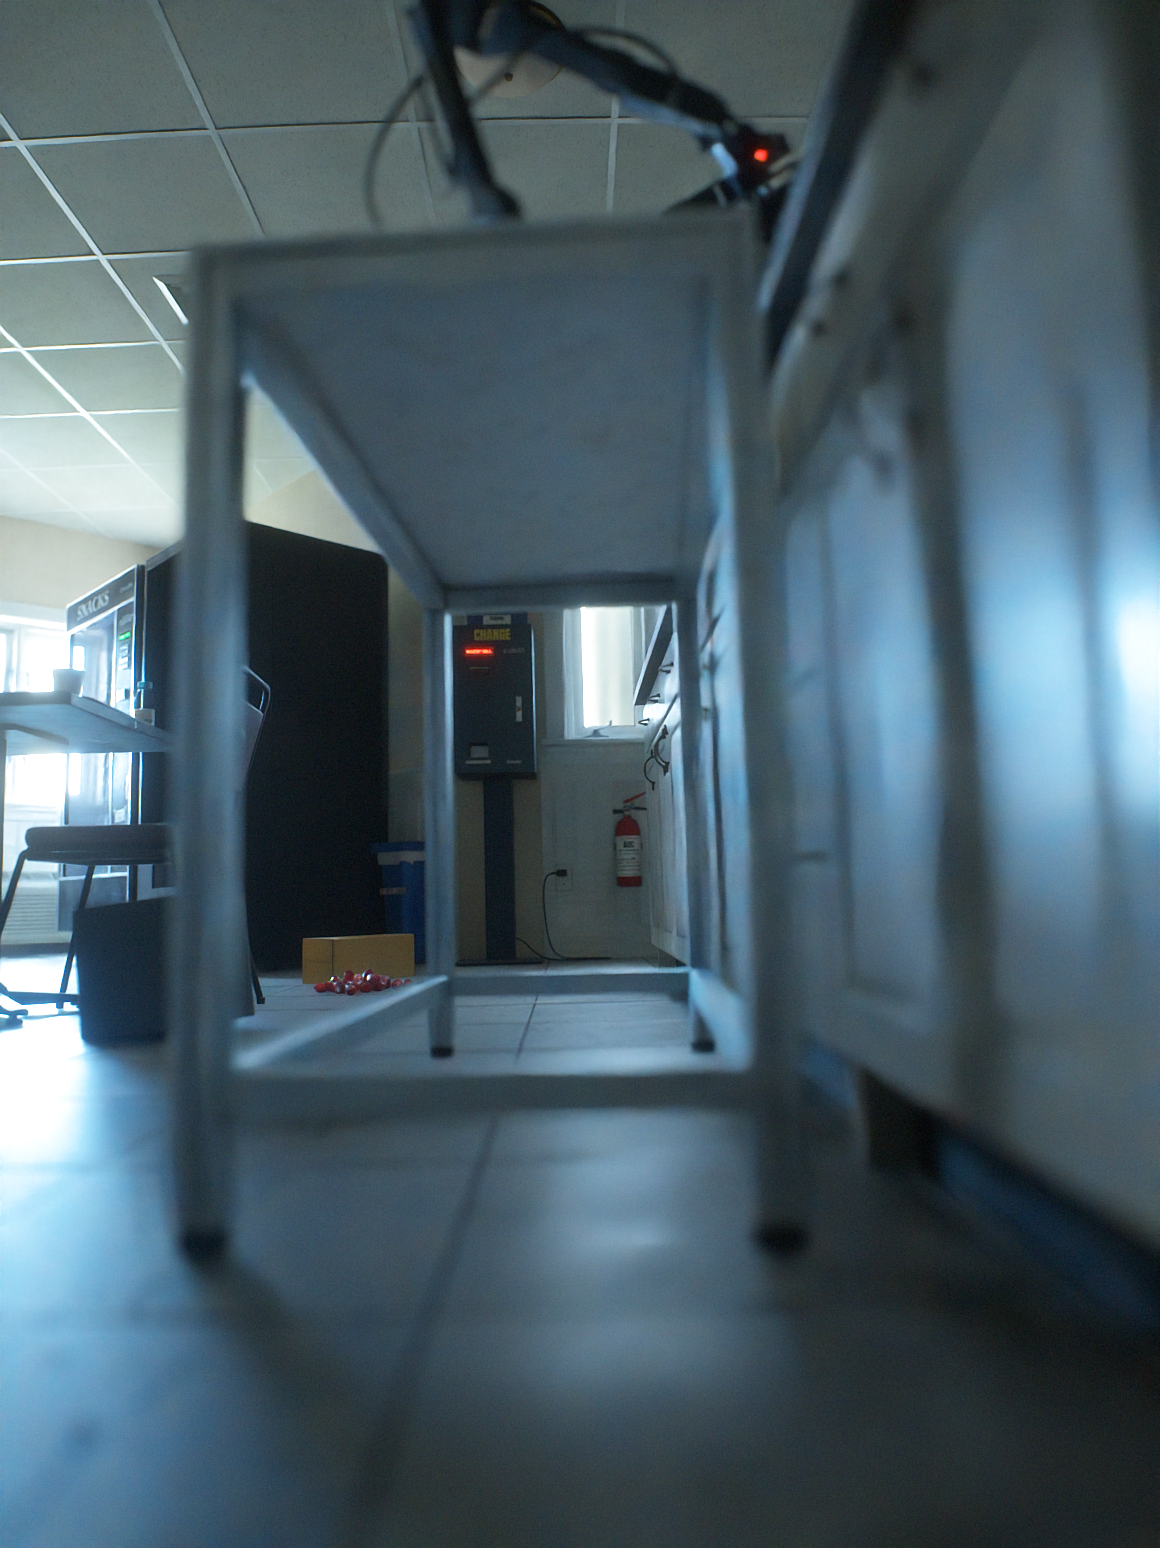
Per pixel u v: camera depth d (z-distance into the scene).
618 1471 0.472
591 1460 0.482
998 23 0.563
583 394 1.146
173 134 3.098
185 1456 0.489
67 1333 0.636
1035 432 0.549
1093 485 0.488
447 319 0.986
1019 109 0.544
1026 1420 0.501
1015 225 0.560
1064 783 0.530
